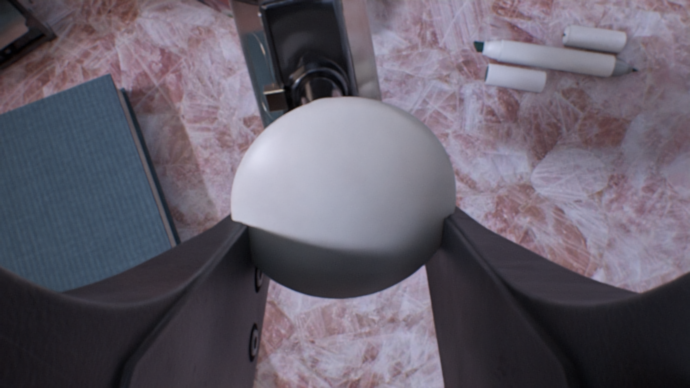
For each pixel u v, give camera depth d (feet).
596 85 1.276
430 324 1.171
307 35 0.587
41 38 1.269
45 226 1.115
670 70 1.283
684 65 1.285
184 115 1.262
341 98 0.353
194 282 0.272
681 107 1.265
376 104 0.353
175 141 1.250
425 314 1.176
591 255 1.200
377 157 0.350
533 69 1.284
